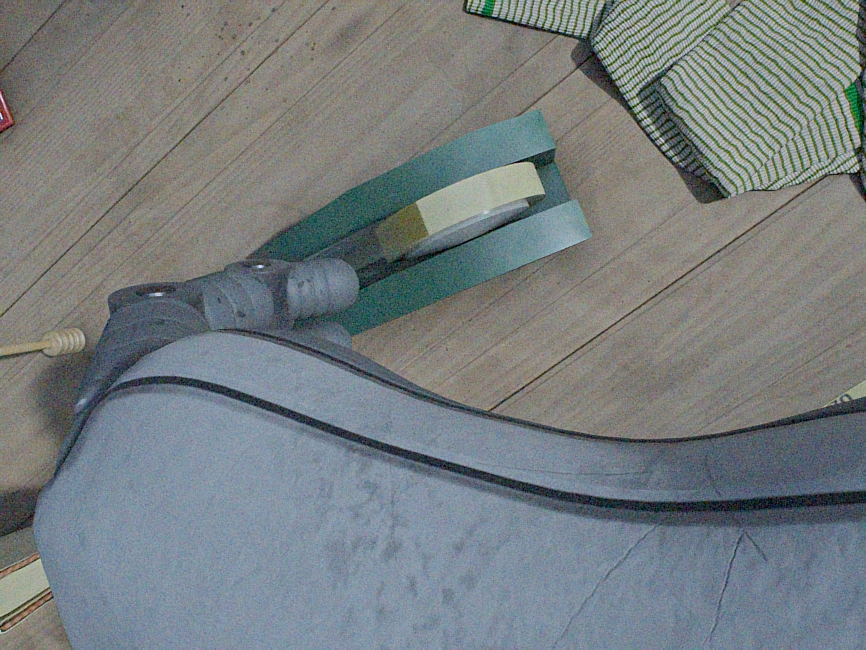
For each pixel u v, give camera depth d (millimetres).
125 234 441
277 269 118
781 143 337
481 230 308
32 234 458
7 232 463
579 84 366
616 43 346
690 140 344
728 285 359
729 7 343
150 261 439
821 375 353
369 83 392
